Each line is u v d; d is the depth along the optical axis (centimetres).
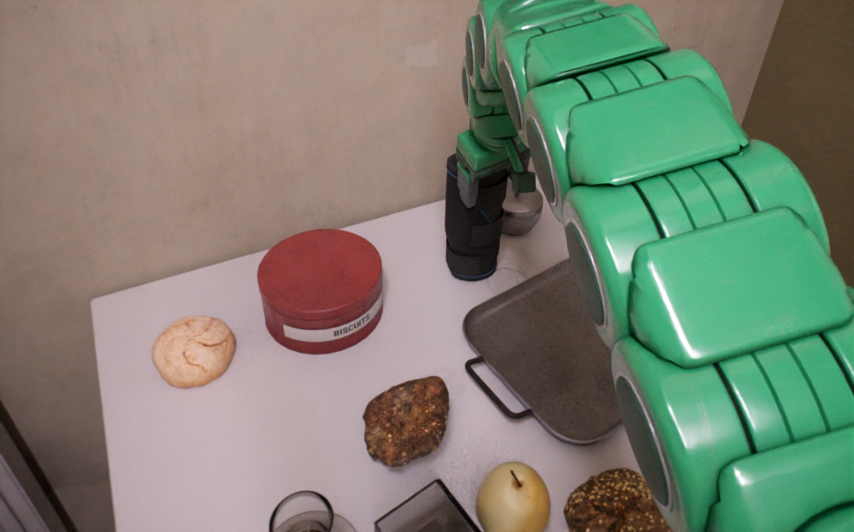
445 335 93.6
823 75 135.5
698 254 28.5
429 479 75.8
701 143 31.9
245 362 88.0
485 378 87.9
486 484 68.7
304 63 93.7
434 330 94.3
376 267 92.2
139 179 91.1
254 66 90.4
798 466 24.6
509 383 84.8
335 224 112.6
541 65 39.2
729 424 25.3
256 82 91.8
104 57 80.5
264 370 87.1
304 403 83.3
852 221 137.8
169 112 88.1
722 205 29.7
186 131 90.6
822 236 29.4
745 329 26.8
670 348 26.9
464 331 91.6
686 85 34.6
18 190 84.0
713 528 25.0
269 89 93.3
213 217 100.1
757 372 26.2
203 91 88.8
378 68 100.1
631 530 68.7
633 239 29.4
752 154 31.4
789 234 28.5
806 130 142.1
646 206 30.7
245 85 91.2
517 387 86.6
